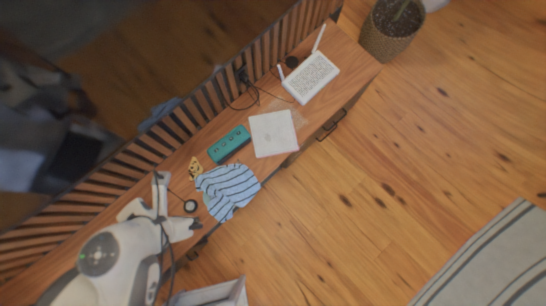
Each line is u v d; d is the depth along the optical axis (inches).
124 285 20.38
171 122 42.32
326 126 60.68
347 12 81.45
